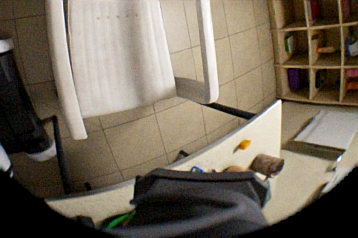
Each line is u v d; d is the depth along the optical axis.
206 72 0.679
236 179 0.134
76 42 0.657
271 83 1.793
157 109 1.206
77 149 0.909
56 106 0.910
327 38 1.656
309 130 1.036
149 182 0.139
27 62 0.871
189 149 1.273
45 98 0.887
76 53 0.651
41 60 0.915
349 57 1.329
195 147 1.299
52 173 0.780
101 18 0.716
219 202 0.062
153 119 1.182
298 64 1.624
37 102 0.858
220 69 1.490
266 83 1.753
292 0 1.961
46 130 0.846
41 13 0.950
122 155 1.036
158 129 1.186
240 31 1.637
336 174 0.529
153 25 0.814
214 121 1.410
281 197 0.630
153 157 1.132
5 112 0.616
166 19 1.321
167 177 0.142
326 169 0.681
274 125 0.644
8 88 0.653
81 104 0.628
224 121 1.458
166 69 0.814
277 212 0.529
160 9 0.836
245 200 0.079
